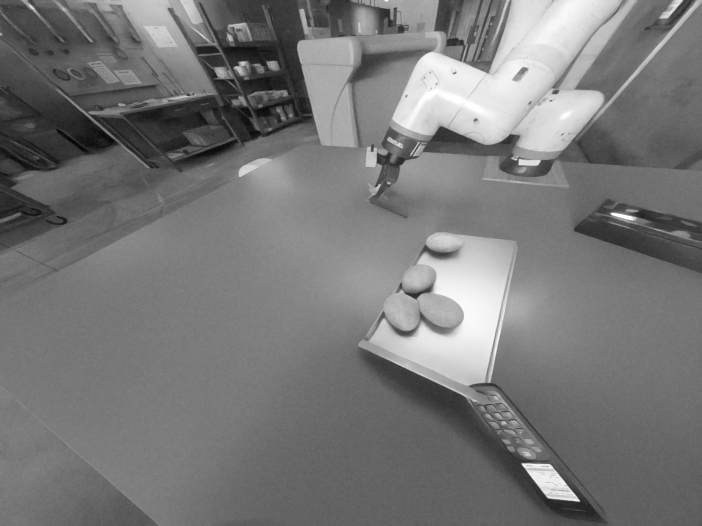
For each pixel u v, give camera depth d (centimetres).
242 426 26.5
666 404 25.7
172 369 31.9
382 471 23.0
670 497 20.7
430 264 43.3
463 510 20.8
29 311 41.2
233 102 360.1
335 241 51.1
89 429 27.2
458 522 20.3
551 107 52.9
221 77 324.9
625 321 33.3
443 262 42.9
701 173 64.2
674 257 39.9
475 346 29.1
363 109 156.8
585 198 58.1
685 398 26.0
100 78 236.1
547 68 30.9
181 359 32.9
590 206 55.4
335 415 26.8
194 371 31.6
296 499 21.9
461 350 29.1
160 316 38.7
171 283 44.4
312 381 29.7
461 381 26.3
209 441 25.7
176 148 322.4
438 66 33.1
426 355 29.6
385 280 41.7
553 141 57.3
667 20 190.8
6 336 37.6
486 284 36.5
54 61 208.2
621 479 21.7
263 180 78.3
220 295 41.4
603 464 22.5
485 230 50.9
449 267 41.5
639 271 39.9
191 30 288.7
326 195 67.5
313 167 84.3
